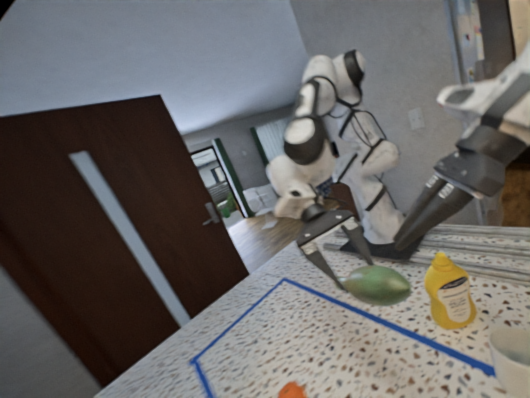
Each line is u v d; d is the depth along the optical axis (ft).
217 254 5.821
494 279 1.900
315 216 1.615
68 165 4.088
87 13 3.941
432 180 1.123
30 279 3.827
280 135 20.600
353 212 7.137
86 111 4.275
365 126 2.546
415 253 2.615
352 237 1.510
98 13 4.026
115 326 4.430
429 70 3.772
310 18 4.786
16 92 5.079
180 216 5.282
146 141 4.889
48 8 3.562
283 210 1.601
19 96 5.246
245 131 18.519
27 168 3.775
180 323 5.230
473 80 4.169
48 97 5.706
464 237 2.539
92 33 4.383
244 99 13.170
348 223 1.562
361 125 2.538
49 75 4.994
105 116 4.453
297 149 1.513
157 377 2.404
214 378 2.100
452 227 2.635
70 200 4.087
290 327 2.319
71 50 4.574
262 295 3.060
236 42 6.776
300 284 2.951
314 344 2.016
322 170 1.732
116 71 5.783
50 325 3.981
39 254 3.824
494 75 9.272
